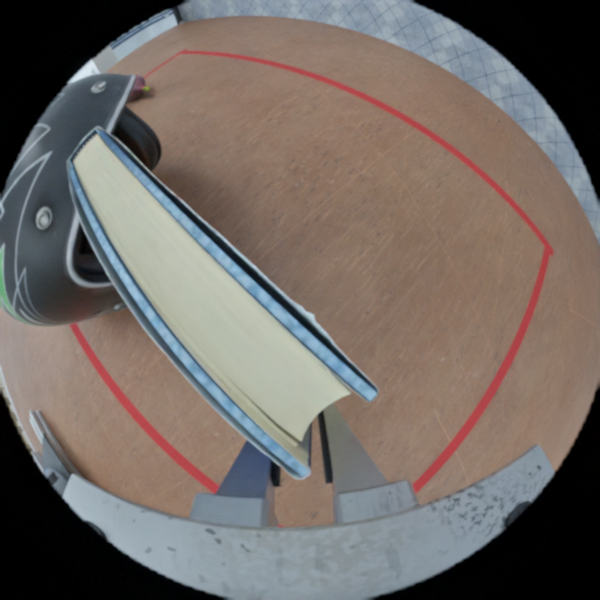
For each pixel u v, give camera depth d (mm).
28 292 111
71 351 279
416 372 257
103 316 285
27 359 282
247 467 62
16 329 295
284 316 57
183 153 320
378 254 280
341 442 70
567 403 220
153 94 362
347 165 301
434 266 275
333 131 312
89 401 266
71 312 166
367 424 250
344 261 281
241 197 300
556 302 255
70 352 279
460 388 250
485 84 299
